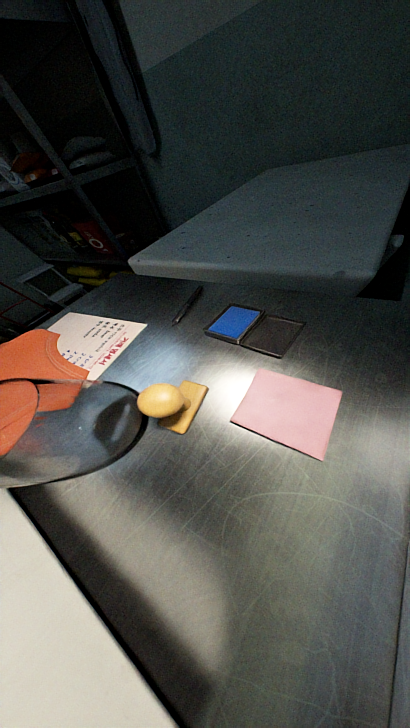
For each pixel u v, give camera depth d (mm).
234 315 209
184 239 406
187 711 77
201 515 116
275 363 173
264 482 120
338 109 534
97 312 302
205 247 354
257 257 288
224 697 78
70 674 71
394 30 412
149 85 644
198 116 665
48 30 597
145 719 68
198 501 120
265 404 142
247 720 74
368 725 69
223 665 82
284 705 74
